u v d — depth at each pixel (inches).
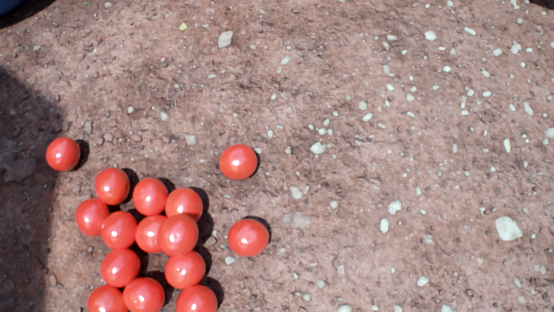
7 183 20.64
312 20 25.28
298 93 23.05
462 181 20.70
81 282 18.62
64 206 20.20
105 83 23.50
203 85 23.37
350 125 22.10
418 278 18.61
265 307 18.22
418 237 19.43
